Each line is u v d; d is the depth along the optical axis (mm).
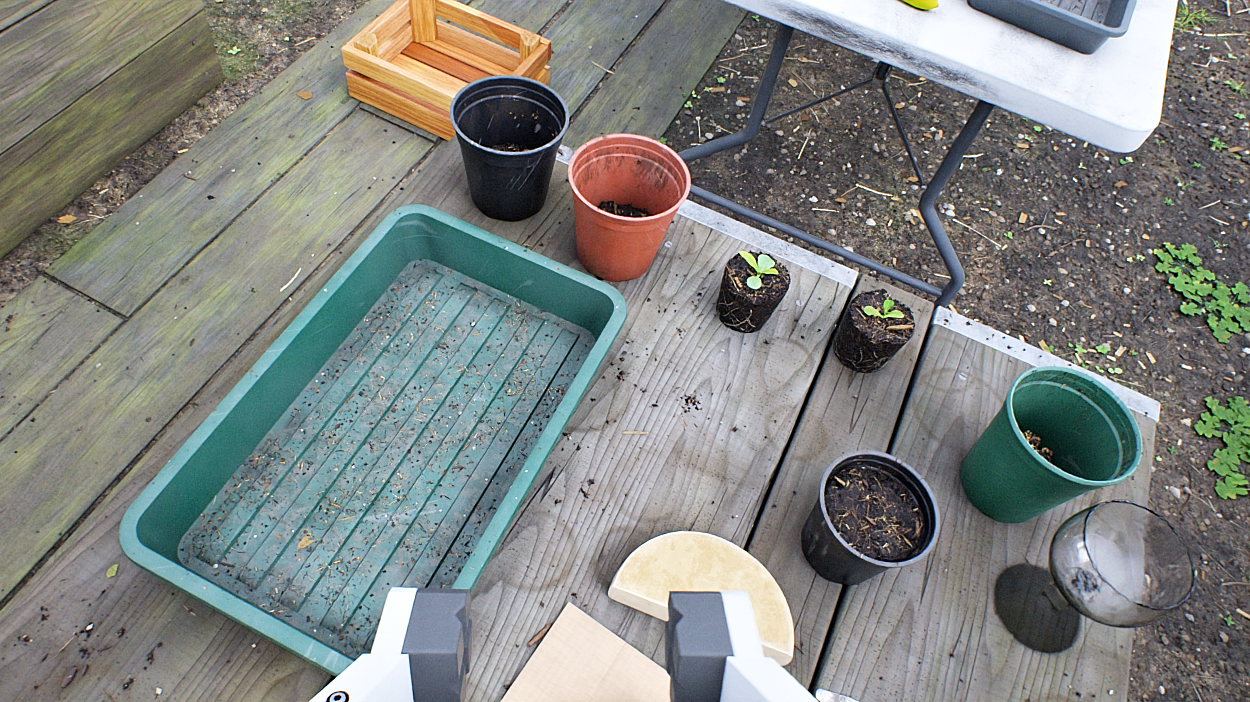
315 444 667
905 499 622
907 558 593
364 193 1894
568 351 740
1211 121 2396
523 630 604
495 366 723
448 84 2094
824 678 607
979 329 808
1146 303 1959
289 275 1743
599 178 786
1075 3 1279
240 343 1639
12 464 1452
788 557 656
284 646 532
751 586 610
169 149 1913
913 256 1964
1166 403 1795
